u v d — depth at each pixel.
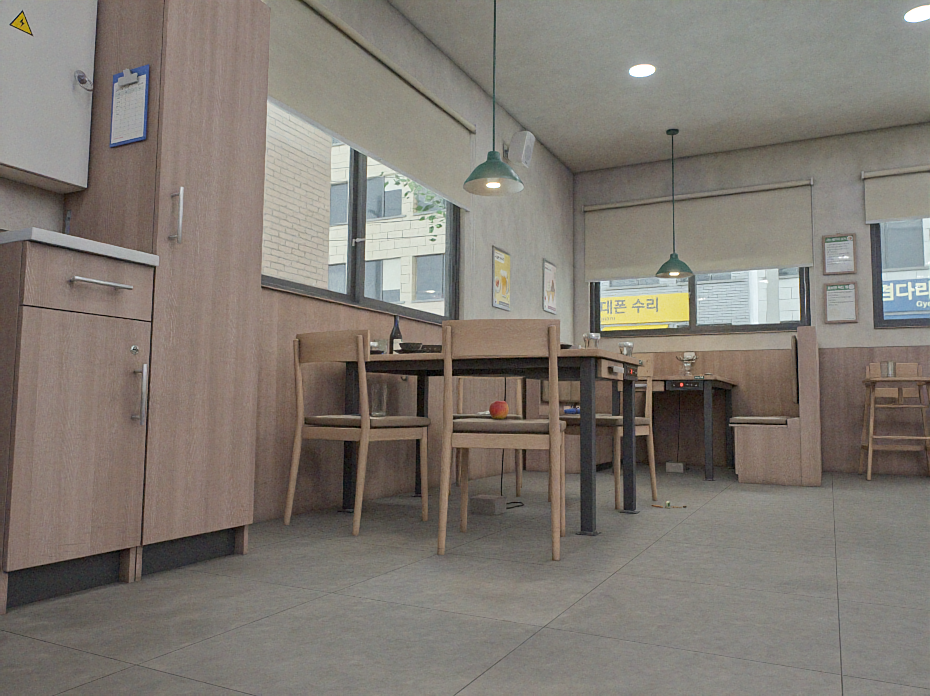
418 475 3.910
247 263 2.374
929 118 5.546
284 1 3.217
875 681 1.313
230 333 2.298
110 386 1.908
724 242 6.226
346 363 3.380
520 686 1.271
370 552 2.409
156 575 2.056
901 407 5.120
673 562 2.305
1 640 1.484
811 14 4.104
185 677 1.296
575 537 2.727
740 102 5.294
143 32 2.153
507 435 2.428
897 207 5.645
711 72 4.826
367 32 3.827
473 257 4.908
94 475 1.860
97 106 2.227
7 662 1.360
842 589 1.982
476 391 4.892
